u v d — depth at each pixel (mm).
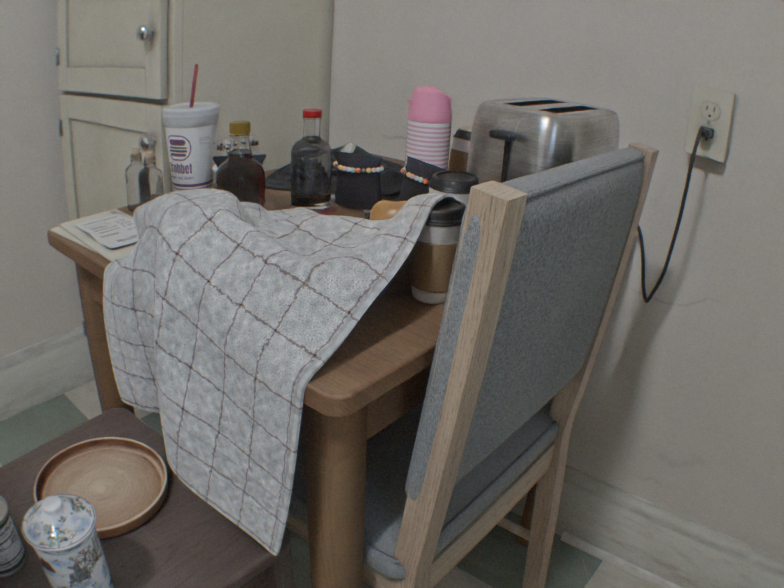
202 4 1083
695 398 1105
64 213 1618
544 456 982
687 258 1038
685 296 1062
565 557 1334
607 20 983
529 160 813
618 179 693
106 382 975
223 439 650
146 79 1129
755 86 860
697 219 1004
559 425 991
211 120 946
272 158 1369
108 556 697
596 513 1312
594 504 1309
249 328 588
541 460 976
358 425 625
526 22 1081
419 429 628
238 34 1176
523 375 710
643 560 1265
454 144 1072
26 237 1542
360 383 551
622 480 1264
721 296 1016
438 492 640
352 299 581
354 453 636
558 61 1071
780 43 805
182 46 1087
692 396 1108
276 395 570
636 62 979
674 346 1104
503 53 1134
